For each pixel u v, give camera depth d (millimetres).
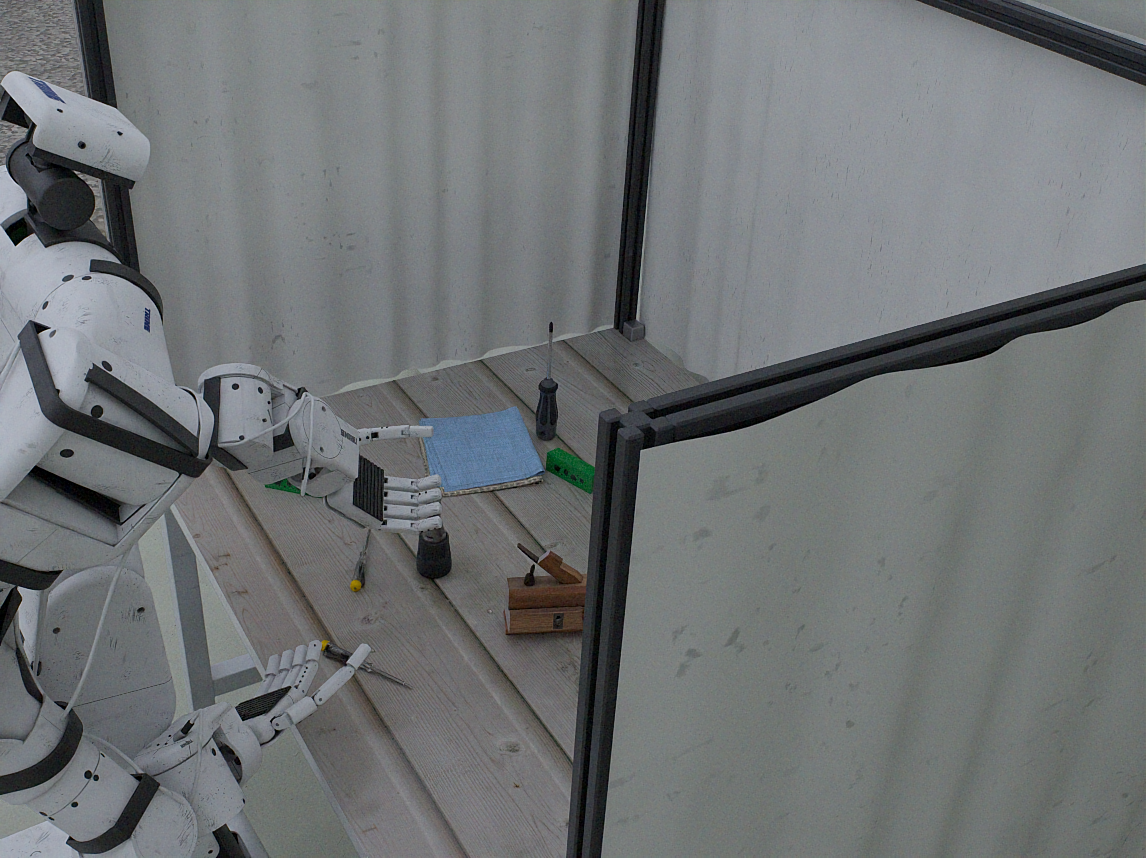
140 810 1217
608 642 752
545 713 1571
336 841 2258
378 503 1620
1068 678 1053
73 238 1110
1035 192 1532
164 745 1302
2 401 986
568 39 2062
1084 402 865
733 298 2118
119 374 987
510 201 2164
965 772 1049
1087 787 1197
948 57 1601
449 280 2186
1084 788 1196
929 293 1736
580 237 2267
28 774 1145
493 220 2164
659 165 2200
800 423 714
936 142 1654
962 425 789
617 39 2109
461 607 1725
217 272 1957
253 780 2362
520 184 2155
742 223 2048
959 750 1016
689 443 677
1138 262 1439
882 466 783
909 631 876
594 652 778
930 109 1650
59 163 1070
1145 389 888
